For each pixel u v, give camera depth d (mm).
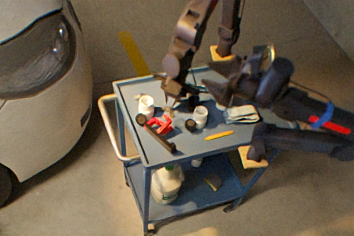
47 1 1145
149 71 2139
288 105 686
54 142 1368
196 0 689
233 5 858
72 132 1432
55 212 1651
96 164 1796
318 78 2304
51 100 1173
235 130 992
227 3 864
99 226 1647
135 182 1507
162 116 981
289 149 829
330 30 2510
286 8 2596
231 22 931
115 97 977
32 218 1623
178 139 952
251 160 934
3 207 1629
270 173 1910
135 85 1019
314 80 2290
